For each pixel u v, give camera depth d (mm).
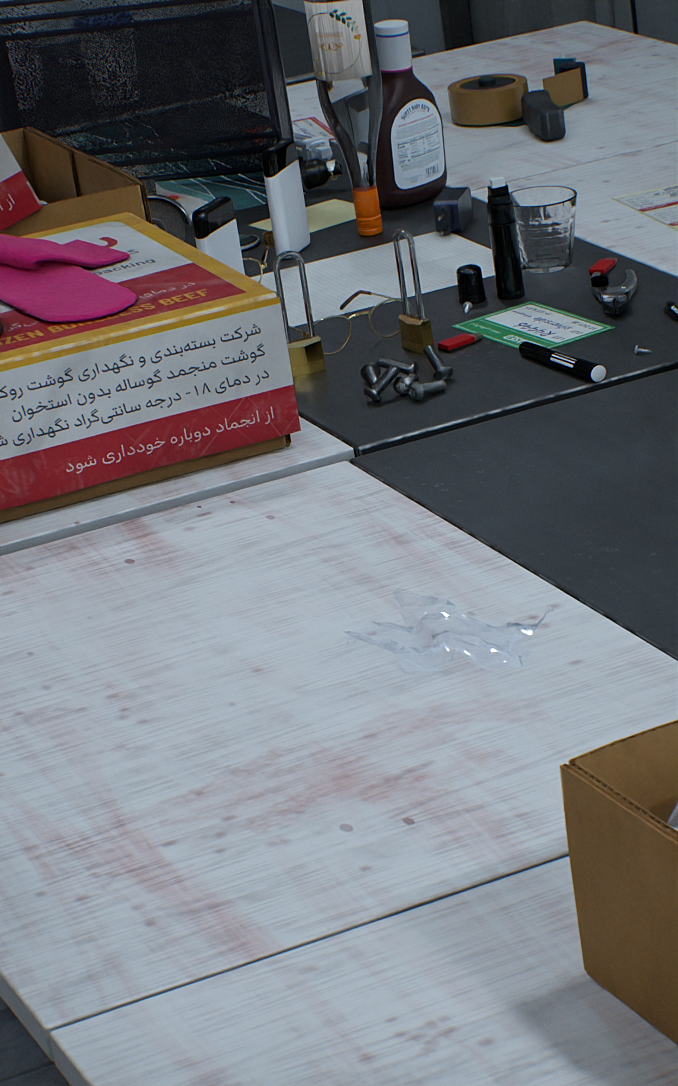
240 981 1831
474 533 2490
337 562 2465
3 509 2644
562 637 2264
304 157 3739
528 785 2036
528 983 1787
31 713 2252
